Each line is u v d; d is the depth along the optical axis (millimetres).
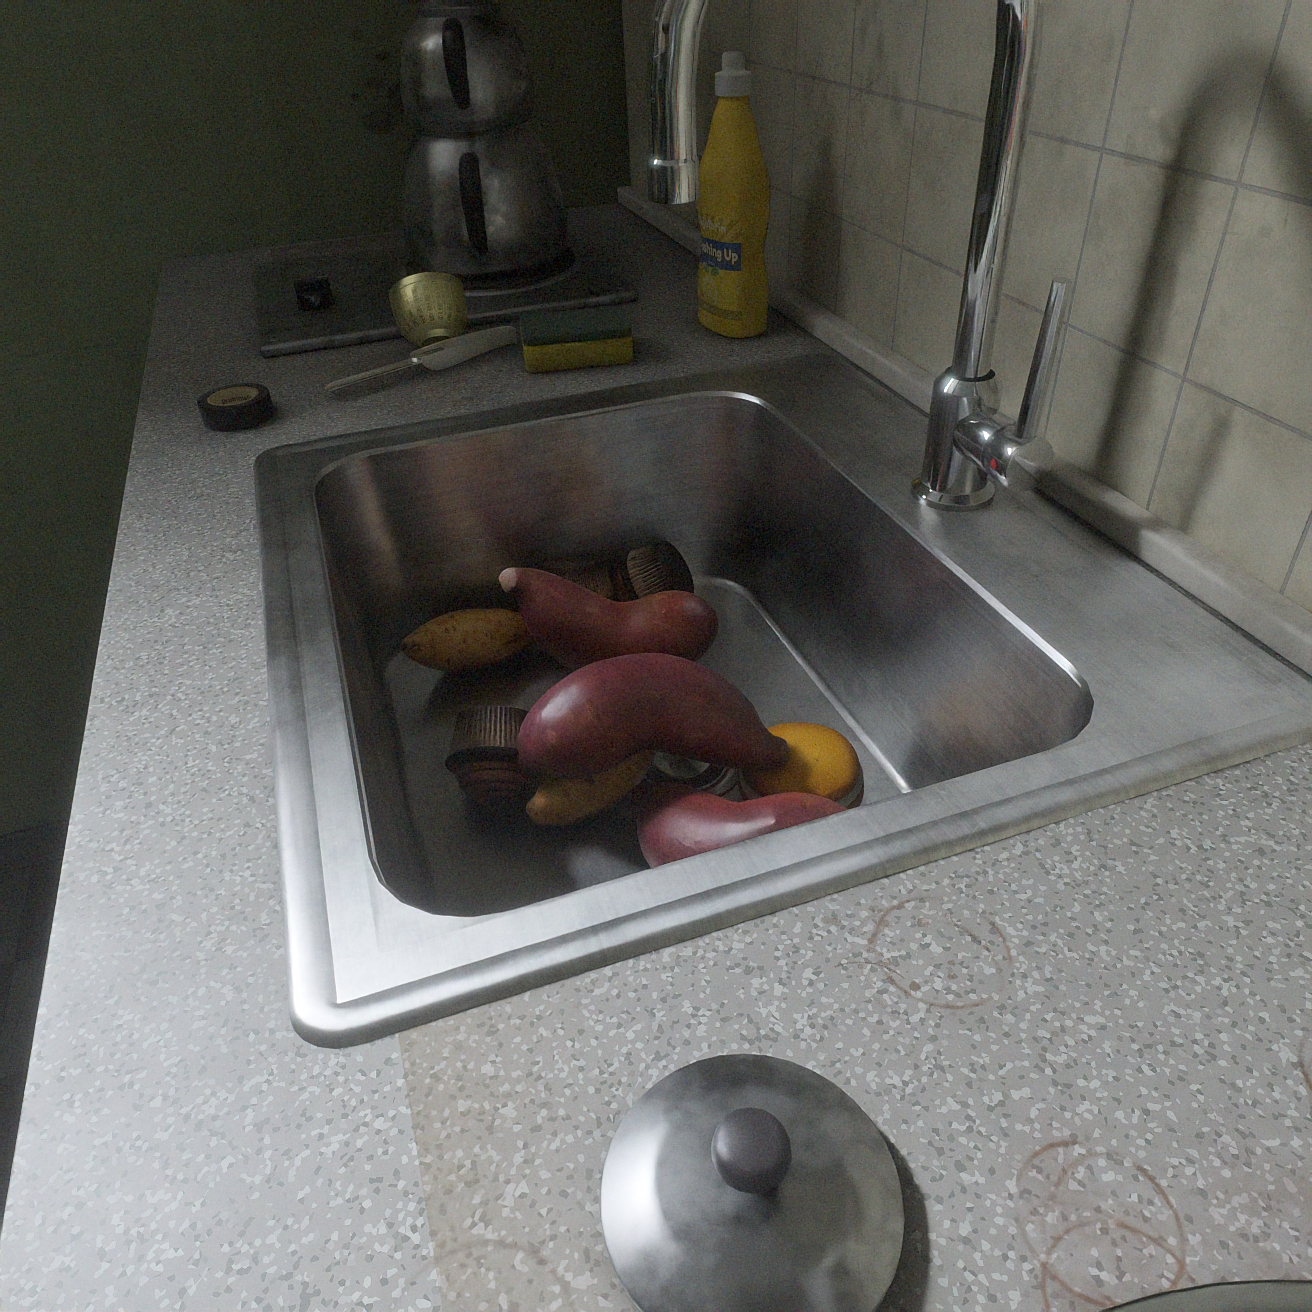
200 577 626
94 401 1313
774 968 380
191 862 435
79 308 1249
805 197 918
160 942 402
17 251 1195
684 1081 333
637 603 776
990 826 427
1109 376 613
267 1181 324
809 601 787
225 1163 329
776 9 890
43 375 1277
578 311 910
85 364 1286
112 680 544
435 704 786
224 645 566
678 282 1072
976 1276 293
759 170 848
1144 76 538
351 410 830
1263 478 526
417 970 383
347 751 486
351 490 763
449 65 891
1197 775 451
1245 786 445
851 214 850
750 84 829
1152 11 524
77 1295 299
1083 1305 286
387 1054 358
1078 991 367
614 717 599
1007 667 563
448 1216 312
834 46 816
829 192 876
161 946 400
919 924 393
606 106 1322
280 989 382
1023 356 683
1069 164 604
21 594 1419
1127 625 541
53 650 1479
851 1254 287
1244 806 436
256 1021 371
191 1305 295
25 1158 333
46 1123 342
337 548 752
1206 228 524
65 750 1574
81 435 1330
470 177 926
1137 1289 288
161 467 757
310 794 462
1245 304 512
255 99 1190
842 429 755
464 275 1029
